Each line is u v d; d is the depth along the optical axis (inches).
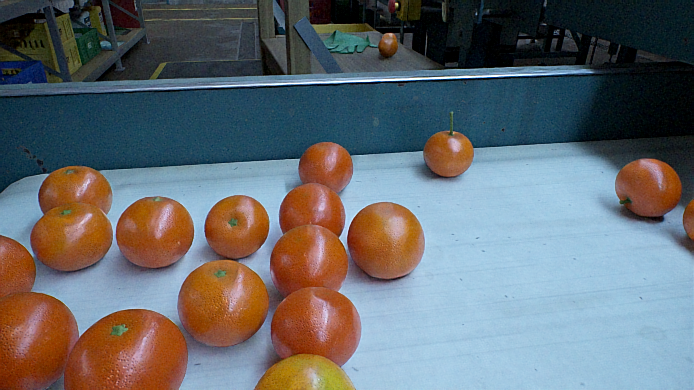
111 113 20.60
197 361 11.95
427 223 17.77
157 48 164.63
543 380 11.51
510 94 23.20
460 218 18.10
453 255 16.00
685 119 25.57
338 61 44.05
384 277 14.33
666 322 13.27
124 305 13.74
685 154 23.62
